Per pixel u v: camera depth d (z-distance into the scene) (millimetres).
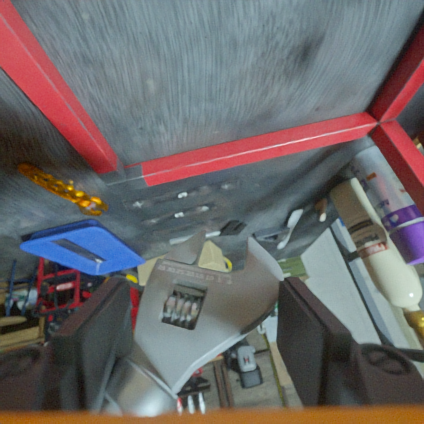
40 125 245
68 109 210
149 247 613
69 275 2112
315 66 252
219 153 320
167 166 318
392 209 377
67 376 56
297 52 234
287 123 320
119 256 616
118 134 277
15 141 255
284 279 97
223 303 97
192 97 255
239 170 395
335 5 204
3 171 288
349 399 54
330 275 2905
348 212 494
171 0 177
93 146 252
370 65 266
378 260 442
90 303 73
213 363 2512
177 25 192
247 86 257
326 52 241
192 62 222
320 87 278
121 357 82
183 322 95
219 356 2518
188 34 200
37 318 2908
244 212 547
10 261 2556
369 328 2637
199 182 401
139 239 555
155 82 231
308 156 401
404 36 242
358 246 478
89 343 62
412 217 359
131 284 913
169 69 223
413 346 2504
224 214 534
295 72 254
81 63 202
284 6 196
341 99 302
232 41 212
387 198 384
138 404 69
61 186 326
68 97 209
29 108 227
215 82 245
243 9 192
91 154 262
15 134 248
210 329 90
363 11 213
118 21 182
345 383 55
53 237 399
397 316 2645
